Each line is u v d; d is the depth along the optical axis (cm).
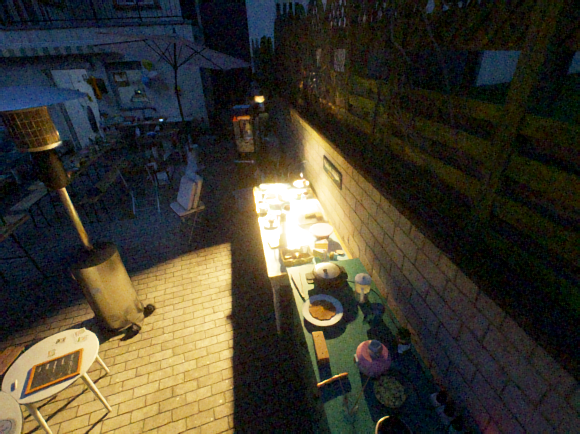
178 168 677.1
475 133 121.1
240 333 278.9
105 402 217.7
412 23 150.1
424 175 155.9
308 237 277.7
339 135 275.3
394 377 143.7
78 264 247.1
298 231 285.6
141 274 359.3
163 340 275.8
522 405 101.1
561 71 91.8
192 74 780.9
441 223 134.2
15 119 189.4
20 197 573.2
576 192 84.2
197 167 656.4
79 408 225.8
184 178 397.2
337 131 280.0
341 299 195.5
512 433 107.0
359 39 212.3
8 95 174.9
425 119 147.4
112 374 248.7
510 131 100.6
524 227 101.6
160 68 761.2
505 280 103.7
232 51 1140.5
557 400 88.4
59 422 217.8
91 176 655.8
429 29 126.1
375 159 208.1
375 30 190.7
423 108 152.4
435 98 137.6
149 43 563.6
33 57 703.4
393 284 185.9
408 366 153.5
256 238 416.2
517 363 100.9
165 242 417.1
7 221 324.0
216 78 1176.5
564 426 87.3
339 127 273.1
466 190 125.9
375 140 211.0
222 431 208.2
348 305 190.8
